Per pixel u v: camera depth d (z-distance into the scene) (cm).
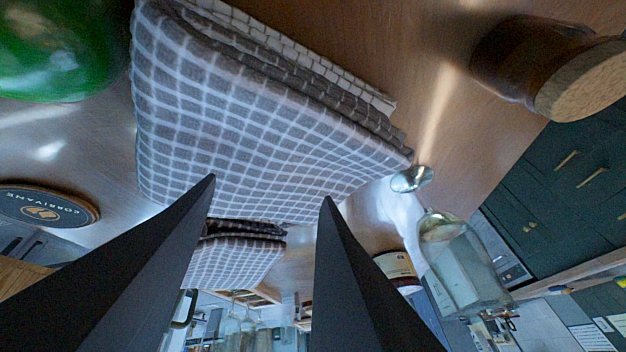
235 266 27.1
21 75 8.1
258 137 11.7
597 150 99.7
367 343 5.2
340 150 12.6
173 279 6.8
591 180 104.1
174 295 7.3
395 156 12.7
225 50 8.7
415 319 5.5
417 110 19.6
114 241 5.0
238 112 10.1
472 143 23.7
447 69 16.9
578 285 146.5
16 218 24.0
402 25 14.3
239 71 8.5
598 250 106.6
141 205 25.9
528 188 138.6
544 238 133.4
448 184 29.4
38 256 223.1
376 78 16.9
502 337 250.1
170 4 8.5
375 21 13.9
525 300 204.2
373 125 12.4
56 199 22.4
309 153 13.1
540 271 140.4
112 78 10.8
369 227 37.1
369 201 30.6
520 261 155.3
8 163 19.3
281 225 33.2
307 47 14.7
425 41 15.2
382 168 13.8
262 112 10.1
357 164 14.1
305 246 40.4
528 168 135.2
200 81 8.5
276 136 11.6
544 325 202.9
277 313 91.1
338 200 18.8
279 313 91.6
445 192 30.9
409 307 5.8
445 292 280.0
